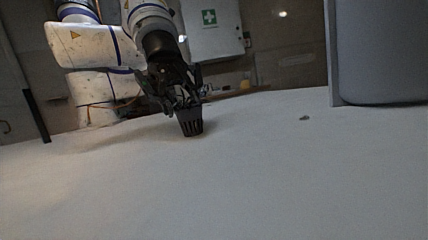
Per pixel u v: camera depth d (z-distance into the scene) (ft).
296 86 6.240
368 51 0.715
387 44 0.662
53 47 1.079
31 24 4.609
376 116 0.643
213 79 5.823
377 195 0.268
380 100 0.737
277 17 5.911
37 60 4.764
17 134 4.202
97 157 0.857
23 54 4.679
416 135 0.436
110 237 0.291
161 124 1.651
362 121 0.619
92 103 2.683
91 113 2.675
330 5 0.821
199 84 1.060
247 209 0.293
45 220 0.382
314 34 6.289
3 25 4.496
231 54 5.171
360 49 0.738
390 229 0.211
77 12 1.238
